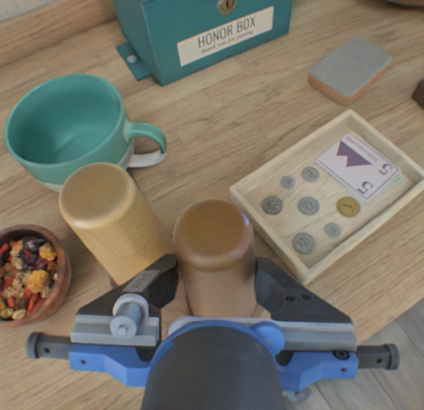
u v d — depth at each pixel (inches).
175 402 4.25
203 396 4.23
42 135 16.53
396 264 14.42
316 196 15.75
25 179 17.03
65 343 6.39
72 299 14.24
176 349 5.30
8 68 20.96
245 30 19.31
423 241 14.83
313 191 15.87
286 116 18.24
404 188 15.77
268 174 16.13
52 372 12.95
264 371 5.05
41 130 16.42
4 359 13.18
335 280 14.21
